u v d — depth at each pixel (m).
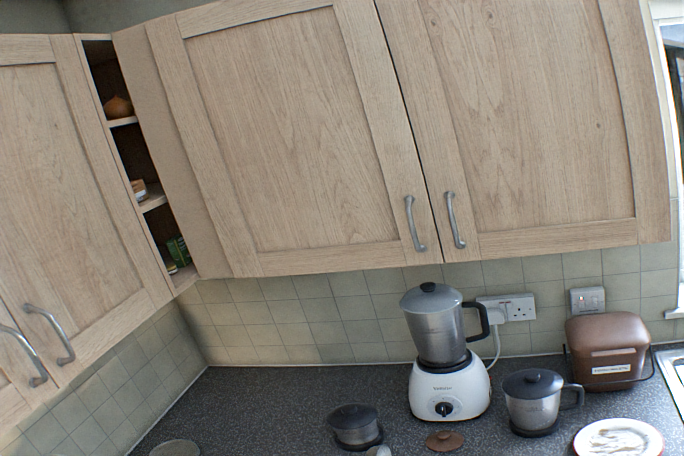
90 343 0.890
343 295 1.540
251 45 0.988
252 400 1.520
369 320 1.558
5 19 1.147
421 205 1.046
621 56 0.840
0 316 0.721
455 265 1.424
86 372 1.258
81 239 0.932
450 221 1.001
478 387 1.232
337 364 1.654
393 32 0.915
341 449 1.223
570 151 0.944
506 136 0.960
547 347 1.470
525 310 1.396
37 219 0.838
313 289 1.553
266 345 1.685
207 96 1.053
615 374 1.186
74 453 1.137
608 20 0.817
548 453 1.057
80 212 0.940
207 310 1.676
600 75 0.871
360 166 1.048
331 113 1.014
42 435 1.066
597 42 0.846
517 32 0.873
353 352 1.622
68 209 0.912
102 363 1.321
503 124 0.952
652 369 1.272
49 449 1.071
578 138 0.930
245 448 1.281
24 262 0.796
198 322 1.707
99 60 1.326
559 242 1.015
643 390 1.195
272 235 1.156
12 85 0.805
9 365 0.713
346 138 1.030
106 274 0.980
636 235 0.972
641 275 1.316
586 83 0.884
